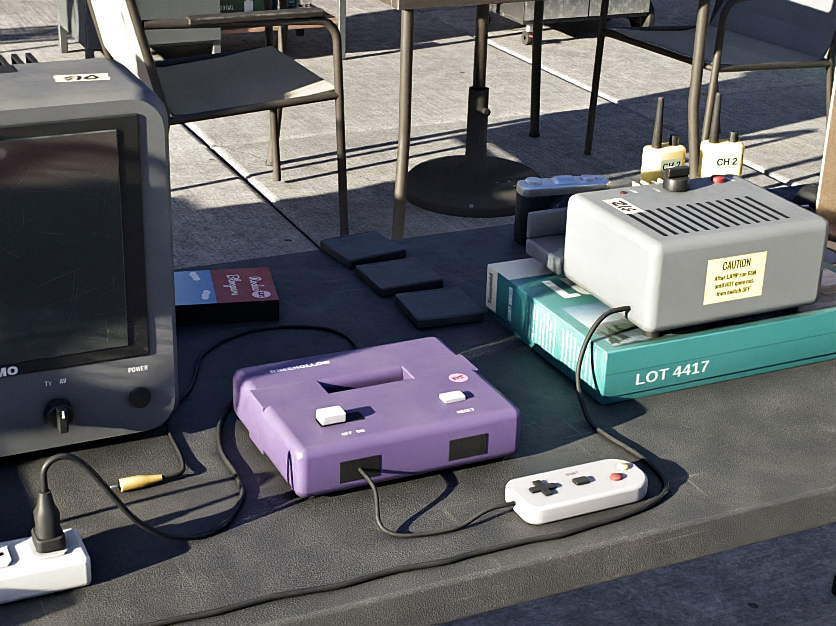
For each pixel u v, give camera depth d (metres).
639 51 6.271
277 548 1.251
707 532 1.324
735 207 1.581
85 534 1.262
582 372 1.544
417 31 6.498
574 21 6.795
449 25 6.683
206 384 1.537
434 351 1.492
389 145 4.885
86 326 1.338
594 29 6.649
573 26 6.694
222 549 1.247
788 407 1.528
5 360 1.316
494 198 4.250
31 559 1.170
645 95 5.591
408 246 1.931
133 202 1.314
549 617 2.433
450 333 1.677
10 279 1.290
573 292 1.639
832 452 1.440
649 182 1.992
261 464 1.384
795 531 1.376
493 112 5.301
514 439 1.388
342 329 1.678
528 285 1.654
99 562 1.223
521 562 1.244
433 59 6.022
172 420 1.461
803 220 1.551
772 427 1.485
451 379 1.433
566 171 4.681
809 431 1.480
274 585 1.200
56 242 1.295
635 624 2.422
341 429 1.331
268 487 1.345
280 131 4.998
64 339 1.333
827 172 2.011
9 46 6.019
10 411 1.341
